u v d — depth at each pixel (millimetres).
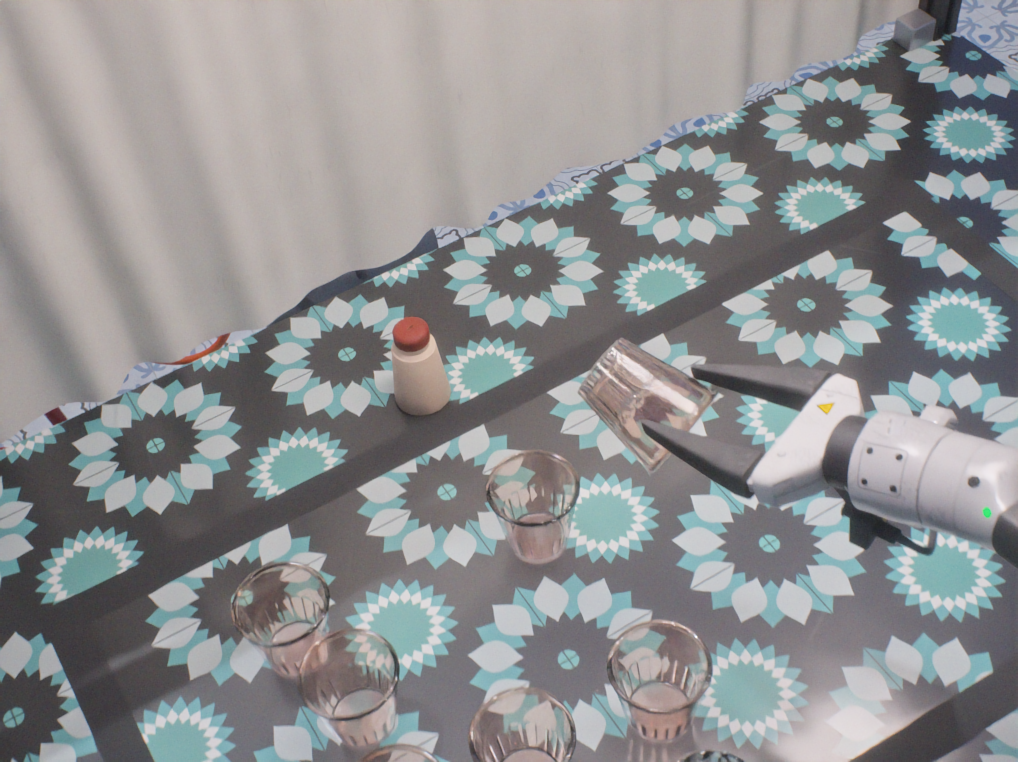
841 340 1508
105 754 1250
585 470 1419
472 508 1399
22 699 1295
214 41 1326
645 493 1394
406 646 1300
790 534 1348
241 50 1357
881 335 1508
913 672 1241
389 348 1553
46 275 1386
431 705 1257
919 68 1807
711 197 1676
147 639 1327
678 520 1369
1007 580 1295
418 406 1473
